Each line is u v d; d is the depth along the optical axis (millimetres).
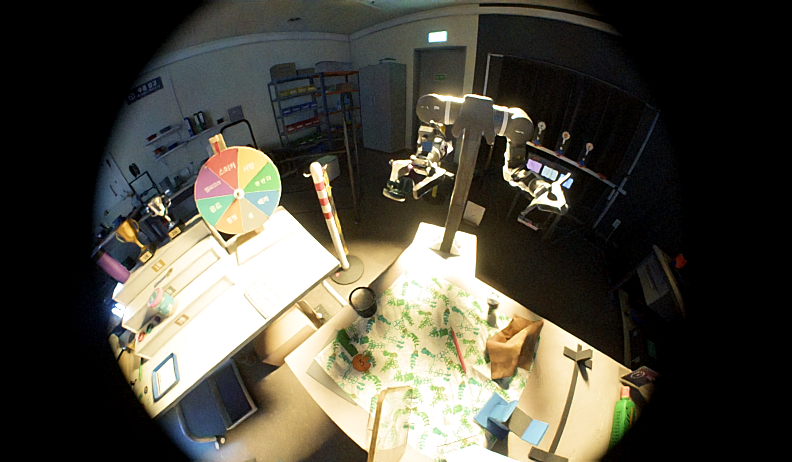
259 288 513
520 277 1327
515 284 1283
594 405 172
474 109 433
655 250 513
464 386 322
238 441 381
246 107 1898
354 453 498
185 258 409
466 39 1446
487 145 2167
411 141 3253
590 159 1247
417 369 366
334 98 3096
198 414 391
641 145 707
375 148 3399
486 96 1884
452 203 732
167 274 341
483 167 2624
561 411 204
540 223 1859
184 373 228
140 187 940
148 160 932
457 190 691
